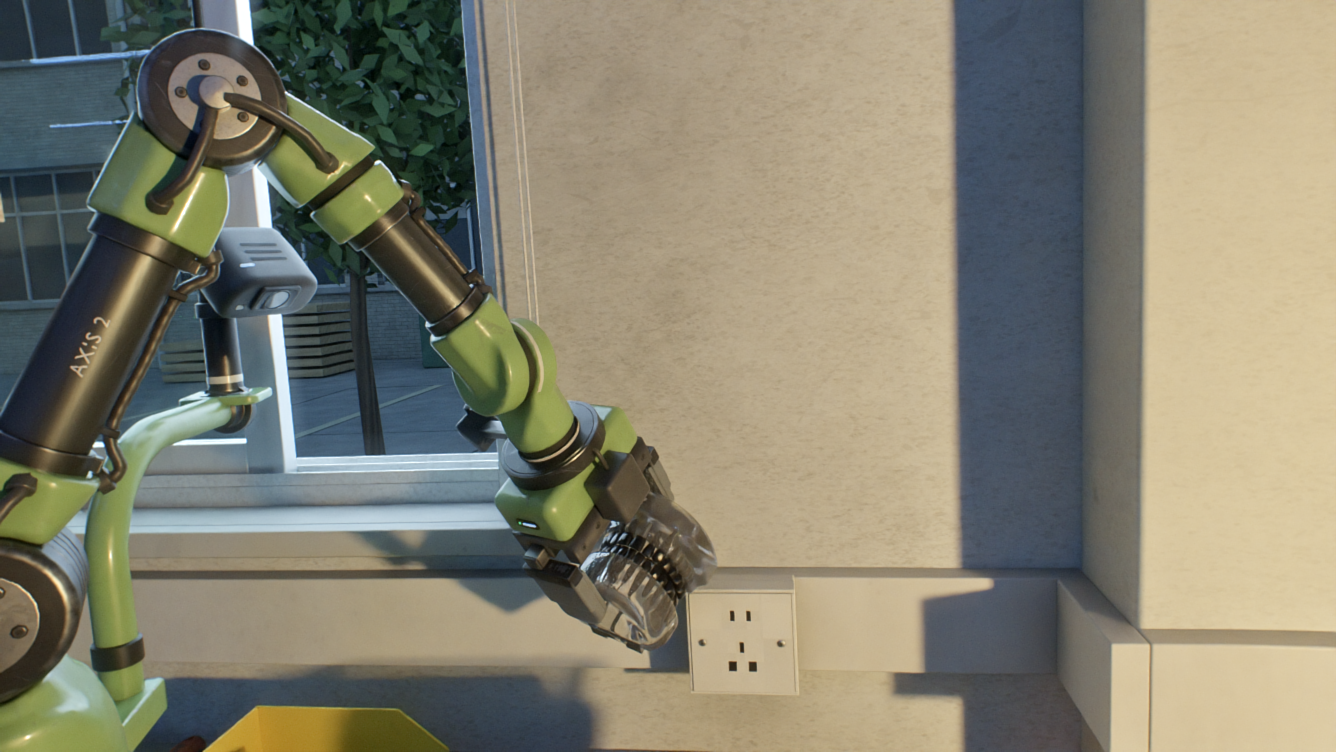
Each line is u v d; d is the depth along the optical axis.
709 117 0.708
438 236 0.509
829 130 0.696
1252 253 0.555
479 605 0.762
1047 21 0.665
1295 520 0.571
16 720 0.394
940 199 0.691
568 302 0.743
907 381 0.712
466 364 0.507
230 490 0.882
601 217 0.730
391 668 0.809
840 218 0.704
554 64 0.720
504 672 0.794
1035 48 0.668
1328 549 0.571
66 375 0.408
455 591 0.763
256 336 0.867
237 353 0.777
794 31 0.691
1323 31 0.535
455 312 0.498
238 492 0.881
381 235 0.476
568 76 0.720
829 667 0.725
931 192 0.692
